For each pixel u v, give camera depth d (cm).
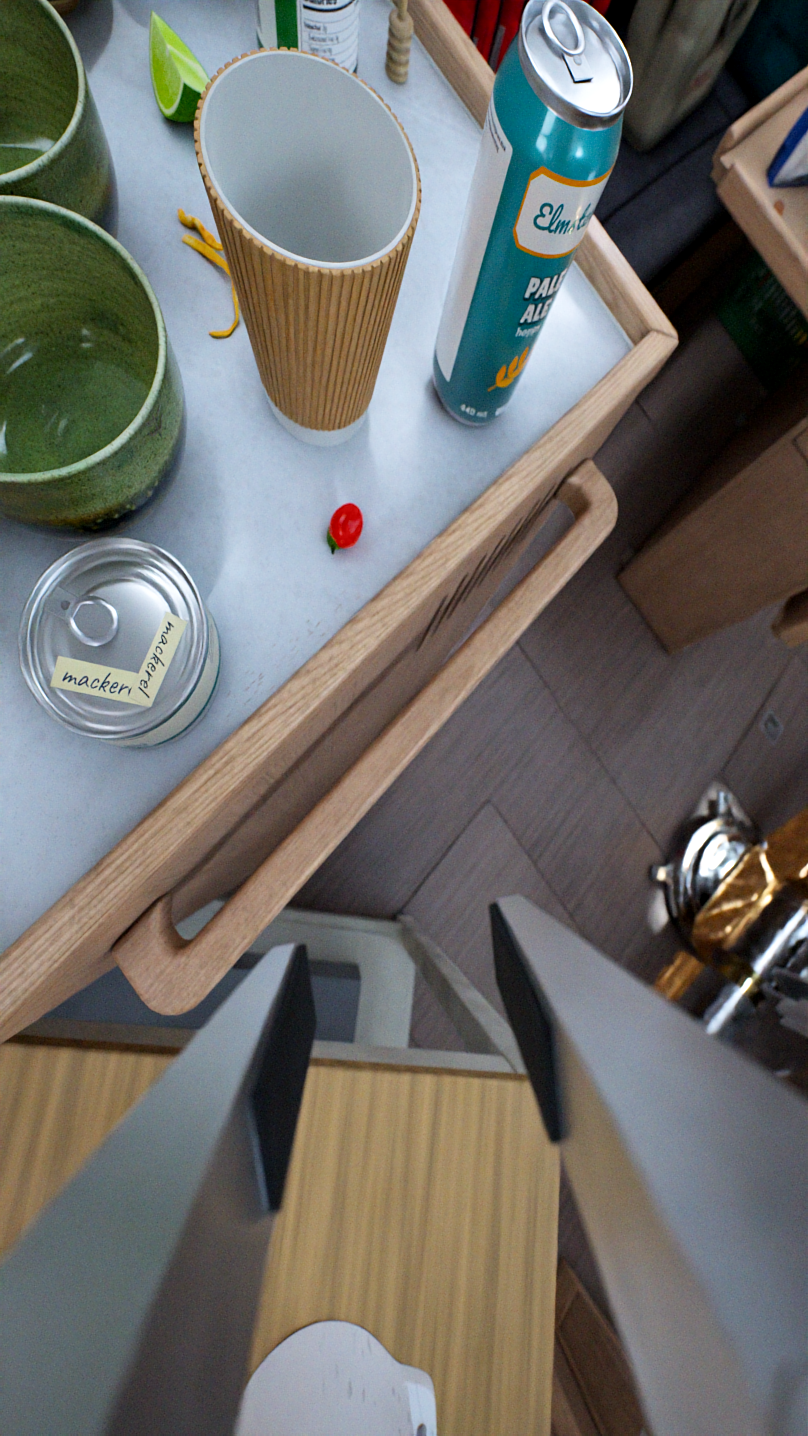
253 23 34.1
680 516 127.4
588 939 122.2
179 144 30.9
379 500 29.7
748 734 145.8
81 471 19.0
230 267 20.8
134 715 21.2
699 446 162.6
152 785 23.9
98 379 25.4
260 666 26.2
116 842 23.1
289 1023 7.4
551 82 18.2
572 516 144.7
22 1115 30.8
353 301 20.1
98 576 21.8
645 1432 78.1
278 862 30.7
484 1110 37.4
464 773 122.2
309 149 22.8
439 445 31.5
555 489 43.6
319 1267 33.1
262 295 20.2
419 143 35.8
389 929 98.1
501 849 121.0
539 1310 35.9
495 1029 49.0
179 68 28.8
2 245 21.2
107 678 21.1
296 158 23.0
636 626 143.1
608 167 19.9
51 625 21.0
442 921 114.3
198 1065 6.2
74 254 22.0
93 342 25.1
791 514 97.3
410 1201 35.1
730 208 75.7
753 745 145.5
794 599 113.4
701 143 117.4
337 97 21.3
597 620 140.2
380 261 19.4
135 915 27.4
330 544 27.5
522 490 30.0
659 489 154.9
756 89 124.0
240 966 81.2
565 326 36.0
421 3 36.0
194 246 29.6
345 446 29.8
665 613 136.4
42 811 22.6
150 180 29.9
